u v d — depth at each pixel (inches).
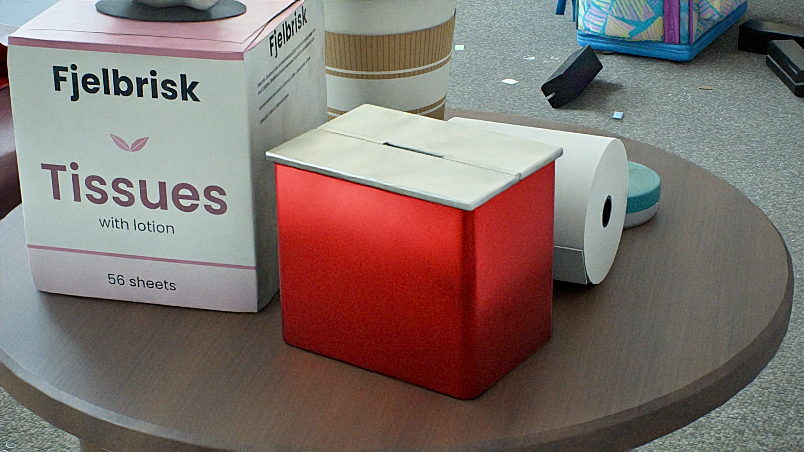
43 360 29.46
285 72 30.93
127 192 30.49
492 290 27.60
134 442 27.63
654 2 100.05
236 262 30.52
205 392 28.35
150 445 27.47
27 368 29.20
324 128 29.43
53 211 31.06
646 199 34.02
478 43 105.86
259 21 30.49
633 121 92.95
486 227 26.99
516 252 27.99
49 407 28.68
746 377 29.57
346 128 29.40
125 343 29.98
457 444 26.73
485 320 27.63
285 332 29.68
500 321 28.05
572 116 93.80
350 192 27.73
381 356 28.57
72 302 31.49
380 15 34.06
